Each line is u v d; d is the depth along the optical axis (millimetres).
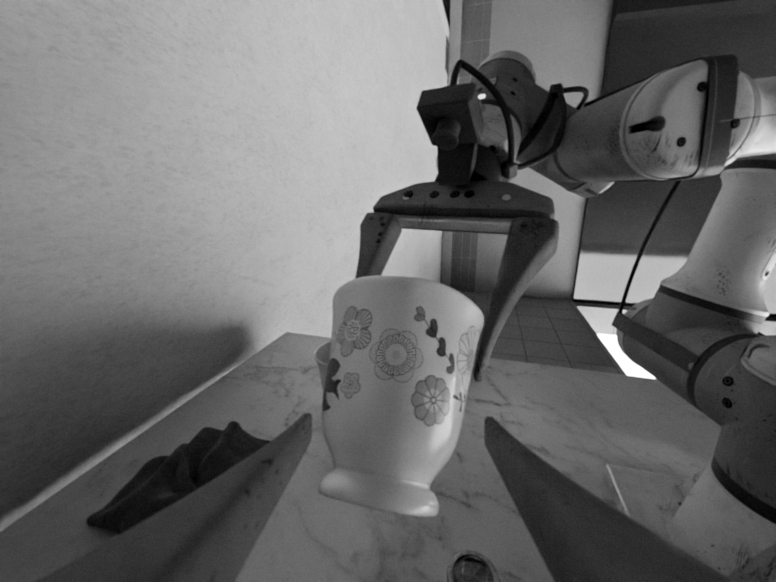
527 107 286
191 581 53
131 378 522
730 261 316
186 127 586
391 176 1819
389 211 263
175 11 549
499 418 505
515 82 283
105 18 452
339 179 1197
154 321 553
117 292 494
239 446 406
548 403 540
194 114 600
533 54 3293
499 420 501
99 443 482
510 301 186
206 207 641
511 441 102
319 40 998
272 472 87
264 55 768
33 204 394
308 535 333
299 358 689
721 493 274
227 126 677
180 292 598
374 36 1431
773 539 242
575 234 3598
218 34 638
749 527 253
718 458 283
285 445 98
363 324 153
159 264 555
